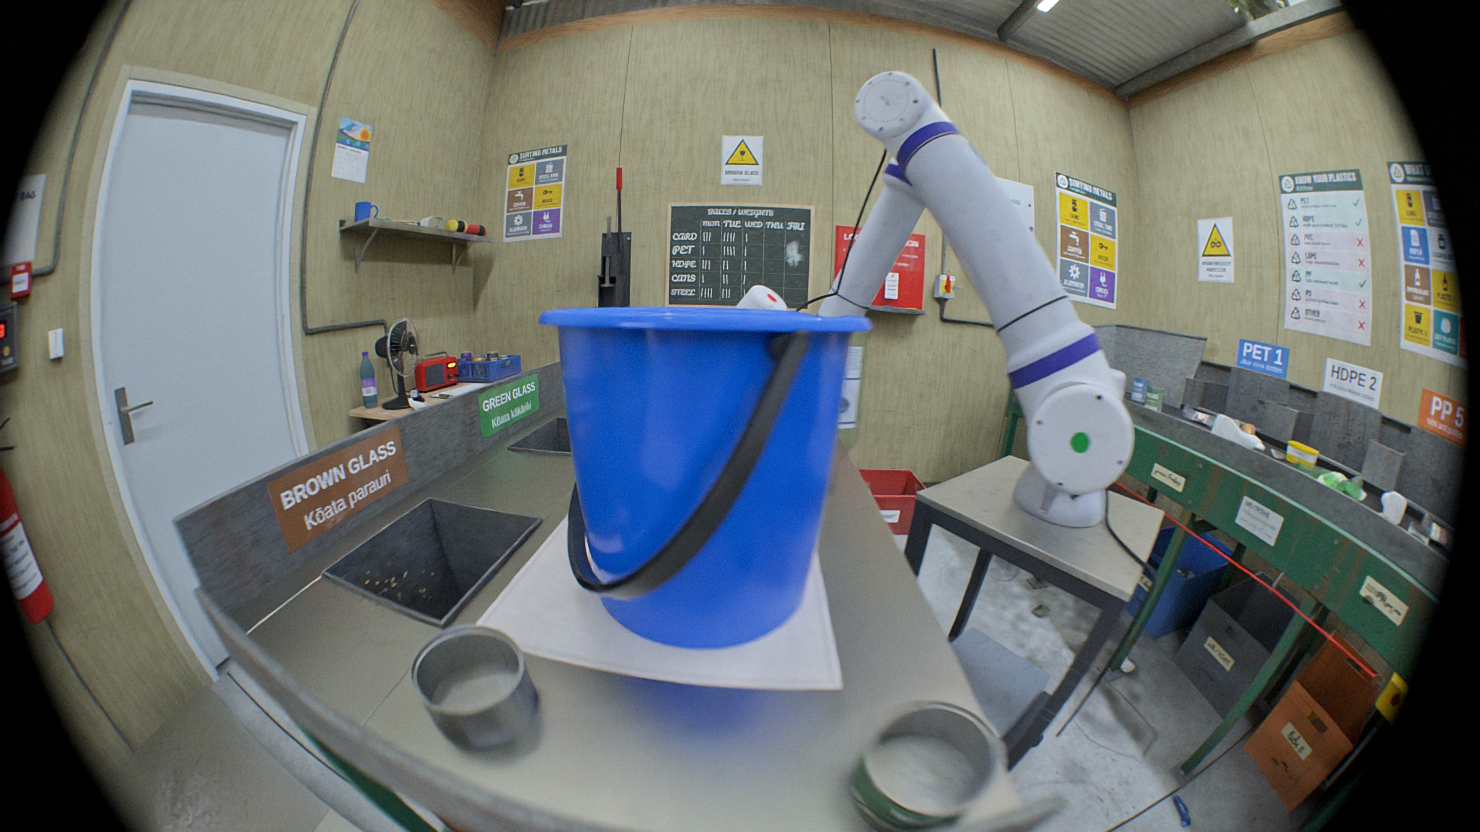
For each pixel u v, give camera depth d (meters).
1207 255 1.309
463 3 1.442
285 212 0.917
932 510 0.720
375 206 1.290
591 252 2.245
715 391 0.245
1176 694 0.658
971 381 2.253
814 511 0.319
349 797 0.441
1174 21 0.693
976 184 0.506
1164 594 0.975
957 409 2.299
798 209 2.098
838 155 2.018
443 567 0.525
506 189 2.177
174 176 0.373
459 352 2.273
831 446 0.317
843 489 0.630
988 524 0.612
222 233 0.669
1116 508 0.609
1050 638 1.167
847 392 0.543
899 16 1.800
